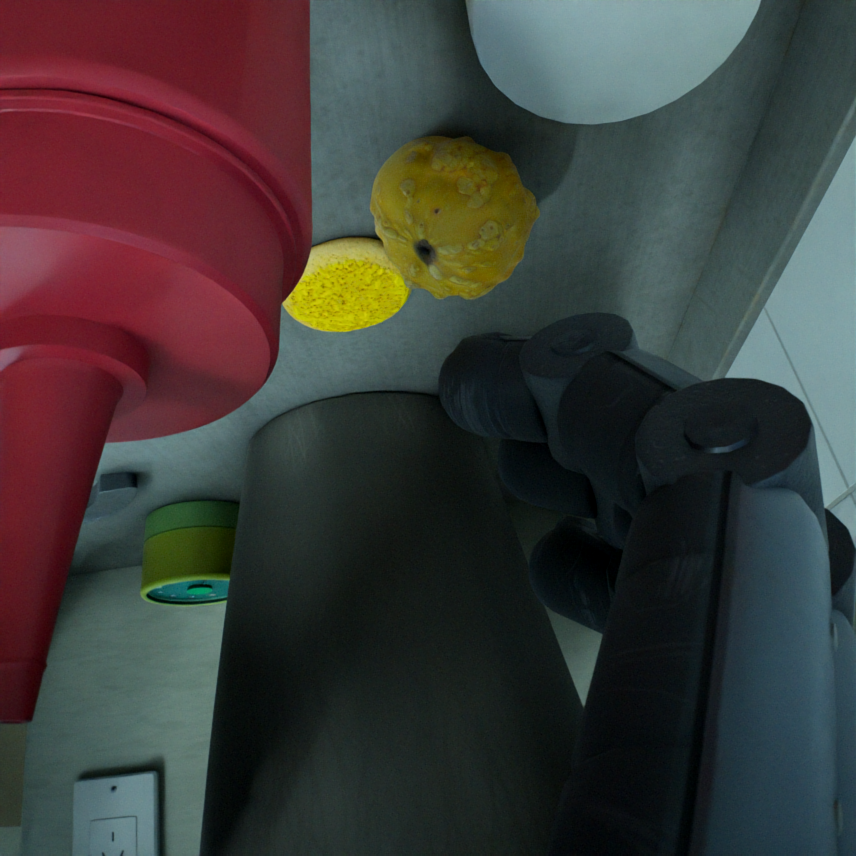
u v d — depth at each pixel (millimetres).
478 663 345
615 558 108
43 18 64
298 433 428
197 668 588
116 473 468
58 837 498
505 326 414
